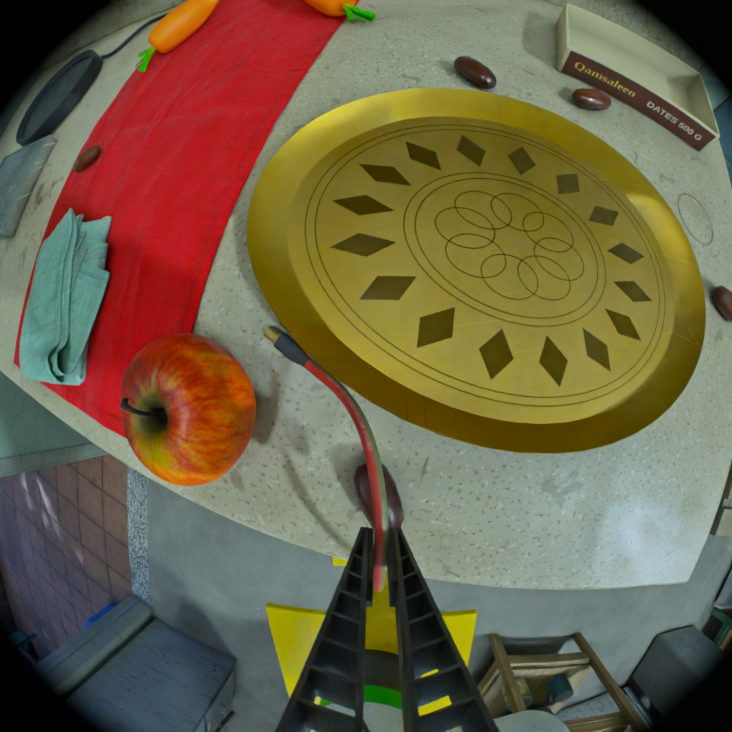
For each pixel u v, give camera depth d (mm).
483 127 165
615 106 161
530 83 168
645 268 154
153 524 1125
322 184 171
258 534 1084
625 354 154
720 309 144
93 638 730
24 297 202
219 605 1088
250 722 1053
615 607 941
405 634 62
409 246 166
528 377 159
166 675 795
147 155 189
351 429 169
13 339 202
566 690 668
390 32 179
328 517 168
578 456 158
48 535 1204
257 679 1061
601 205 157
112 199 191
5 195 206
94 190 195
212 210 179
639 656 894
